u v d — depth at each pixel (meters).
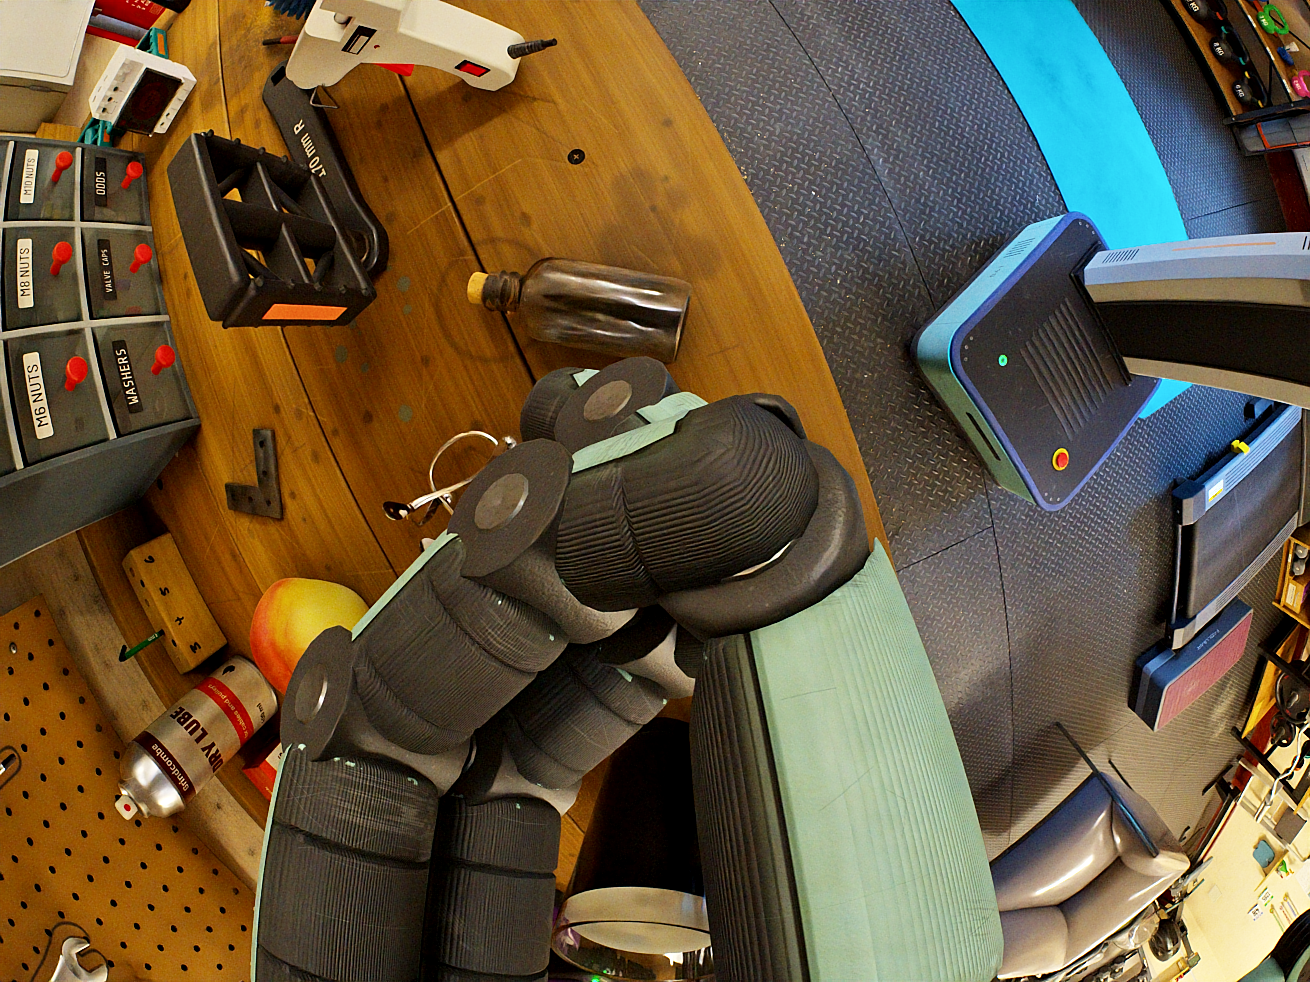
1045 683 1.290
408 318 0.240
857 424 1.117
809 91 0.900
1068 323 0.766
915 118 0.891
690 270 0.226
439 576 0.058
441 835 0.067
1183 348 0.545
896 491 1.154
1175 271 0.465
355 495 0.270
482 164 0.215
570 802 0.085
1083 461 0.840
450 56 0.161
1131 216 0.862
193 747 0.226
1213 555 0.979
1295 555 0.983
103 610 0.242
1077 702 1.310
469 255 0.229
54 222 0.123
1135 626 1.215
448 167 0.215
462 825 0.068
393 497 0.269
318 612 0.238
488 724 0.079
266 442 0.261
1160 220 0.841
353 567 0.284
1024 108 0.826
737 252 0.222
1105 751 1.383
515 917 0.060
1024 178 0.897
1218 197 0.752
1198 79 0.588
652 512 0.051
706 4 0.841
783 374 0.237
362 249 0.211
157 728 0.211
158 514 0.292
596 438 0.084
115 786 0.174
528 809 0.073
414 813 0.054
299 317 0.162
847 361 1.079
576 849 0.346
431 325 0.240
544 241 0.225
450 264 0.231
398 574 0.283
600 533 0.053
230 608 0.308
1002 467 0.945
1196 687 1.059
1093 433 0.821
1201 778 1.484
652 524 0.051
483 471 0.068
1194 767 1.447
